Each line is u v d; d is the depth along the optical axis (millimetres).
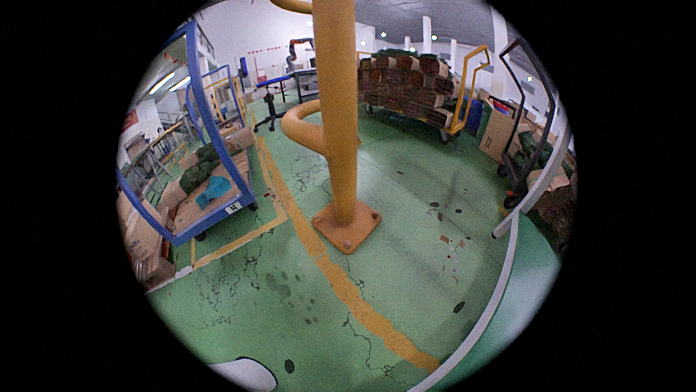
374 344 235
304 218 617
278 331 258
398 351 199
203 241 480
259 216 625
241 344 167
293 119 440
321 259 478
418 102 912
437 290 343
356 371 152
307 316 317
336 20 120
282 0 165
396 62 826
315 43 161
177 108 3083
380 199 680
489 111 928
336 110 244
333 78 200
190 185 439
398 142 1106
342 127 270
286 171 883
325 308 343
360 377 128
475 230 484
